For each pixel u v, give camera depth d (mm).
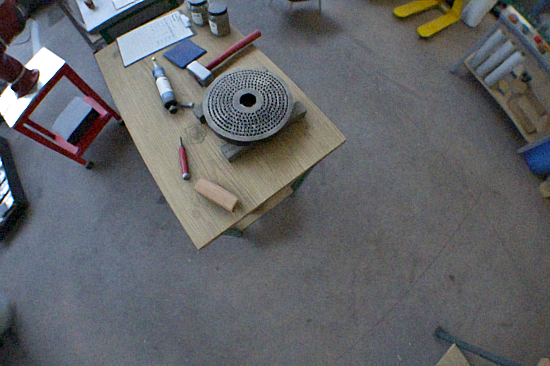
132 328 1194
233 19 1987
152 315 1232
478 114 1845
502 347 1201
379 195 1538
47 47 1866
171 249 1364
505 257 1434
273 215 1463
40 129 1171
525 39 1129
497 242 1471
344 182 1552
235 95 602
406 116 1753
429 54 2031
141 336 1184
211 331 1232
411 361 1202
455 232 1482
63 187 1426
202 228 570
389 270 1390
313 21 2032
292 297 1321
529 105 1459
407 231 1472
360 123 1699
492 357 766
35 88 843
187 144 634
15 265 1210
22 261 1228
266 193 605
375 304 1322
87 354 1099
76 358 1076
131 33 762
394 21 2152
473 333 1252
